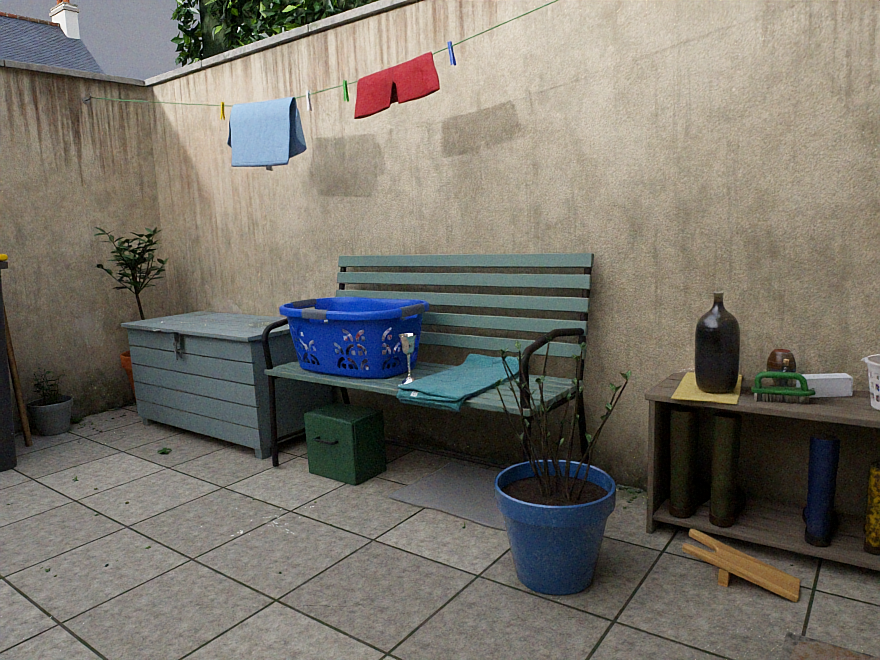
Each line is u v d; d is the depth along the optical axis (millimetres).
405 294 2681
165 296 3950
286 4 3564
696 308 2084
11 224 3219
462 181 2545
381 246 2854
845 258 1810
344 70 2818
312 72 2935
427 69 2086
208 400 2940
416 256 2657
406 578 1792
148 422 3356
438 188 2620
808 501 1737
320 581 1794
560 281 2264
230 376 2804
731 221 1978
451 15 2452
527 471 1878
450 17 2456
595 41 2138
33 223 3304
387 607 1656
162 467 2741
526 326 2335
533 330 2317
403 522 2137
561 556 1624
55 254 3405
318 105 2946
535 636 1511
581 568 1651
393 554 1928
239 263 3485
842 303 1832
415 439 2919
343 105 2854
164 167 3773
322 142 2968
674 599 1629
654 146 2080
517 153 2381
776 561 1779
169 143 3704
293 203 3151
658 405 1933
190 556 1962
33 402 3307
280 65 3053
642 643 1464
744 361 2021
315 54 2906
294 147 2579
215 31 3823
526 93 2320
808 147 1820
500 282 2410
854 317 1819
